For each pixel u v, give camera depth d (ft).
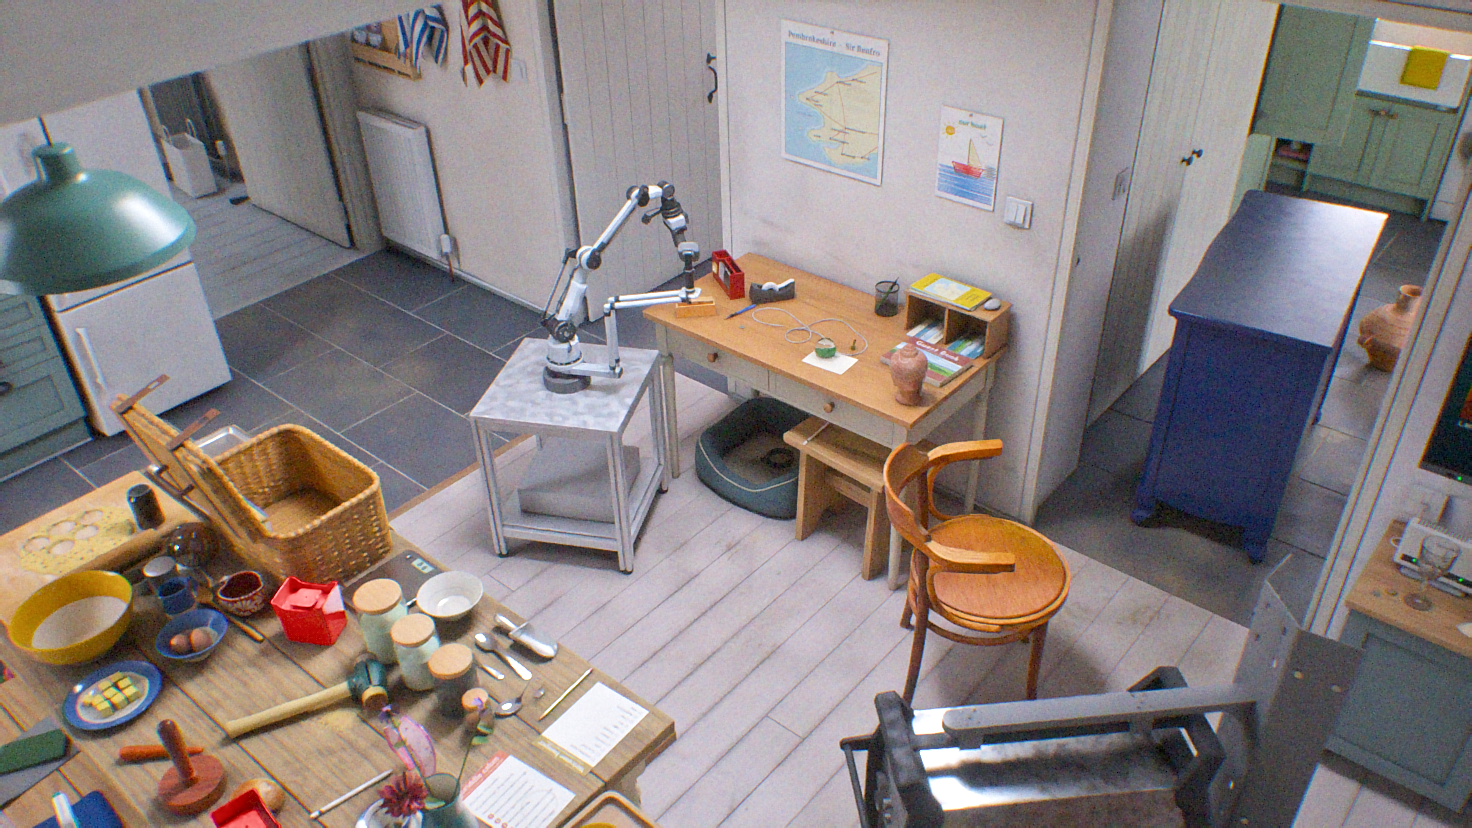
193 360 15.783
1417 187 19.659
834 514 13.772
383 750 7.975
